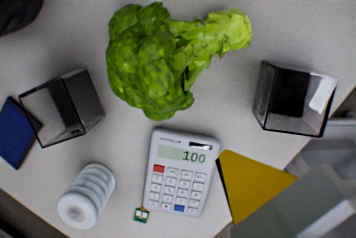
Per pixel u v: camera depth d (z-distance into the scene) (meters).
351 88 0.362
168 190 0.409
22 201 0.469
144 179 0.430
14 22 0.300
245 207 0.052
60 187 0.450
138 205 0.447
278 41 0.351
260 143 0.398
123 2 0.349
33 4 0.323
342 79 0.359
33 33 0.369
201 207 0.420
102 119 0.403
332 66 0.355
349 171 0.932
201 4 0.344
